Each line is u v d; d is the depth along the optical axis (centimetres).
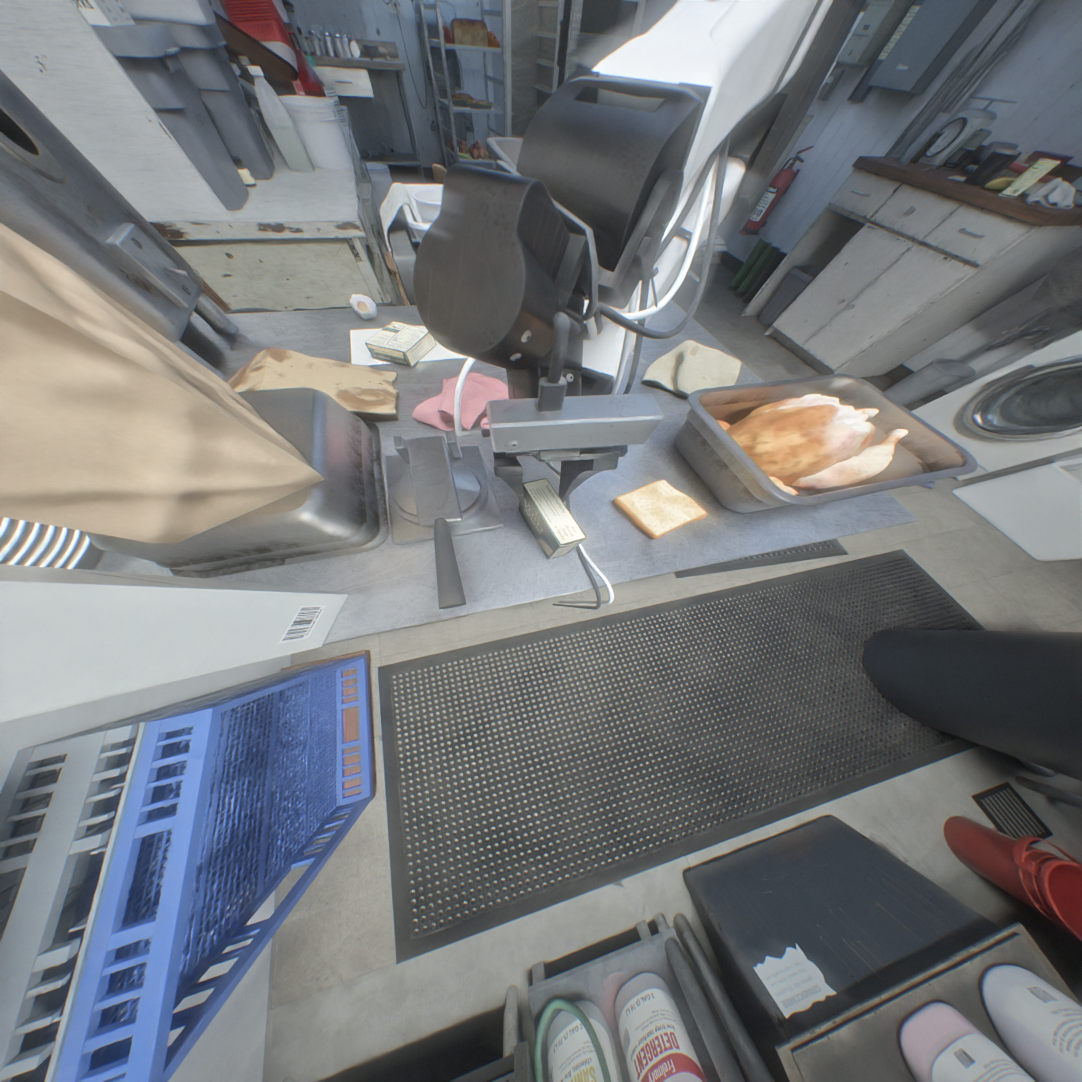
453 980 64.9
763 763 86.6
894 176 138.4
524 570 34.0
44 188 29.1
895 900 60.1
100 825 45.2
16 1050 30.7
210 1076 51.1
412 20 272.7
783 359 200.5
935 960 50.9
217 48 84.1
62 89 63.0
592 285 13.2
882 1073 43.7
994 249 120.6
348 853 73.7
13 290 11.5
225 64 90.0
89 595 12.4
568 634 102.1
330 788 73.8
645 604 109.7
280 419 31.3
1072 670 63.9
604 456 18.9
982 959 49.8
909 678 89.1
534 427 12.8
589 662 98.7
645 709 92.2
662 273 24.3
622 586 112.8
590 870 74.0
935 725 87.8
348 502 31.0
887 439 36.7
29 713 11.5
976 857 75.1
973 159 144.6
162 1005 32.1
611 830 77.7
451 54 270.4
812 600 113.1
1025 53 127.6
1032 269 131.7
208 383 22.0
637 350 21.4
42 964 33.0
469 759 83.6
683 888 73.7
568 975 62.8
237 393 32.9
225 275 99.6
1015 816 83.9
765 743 89.1
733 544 37.2
